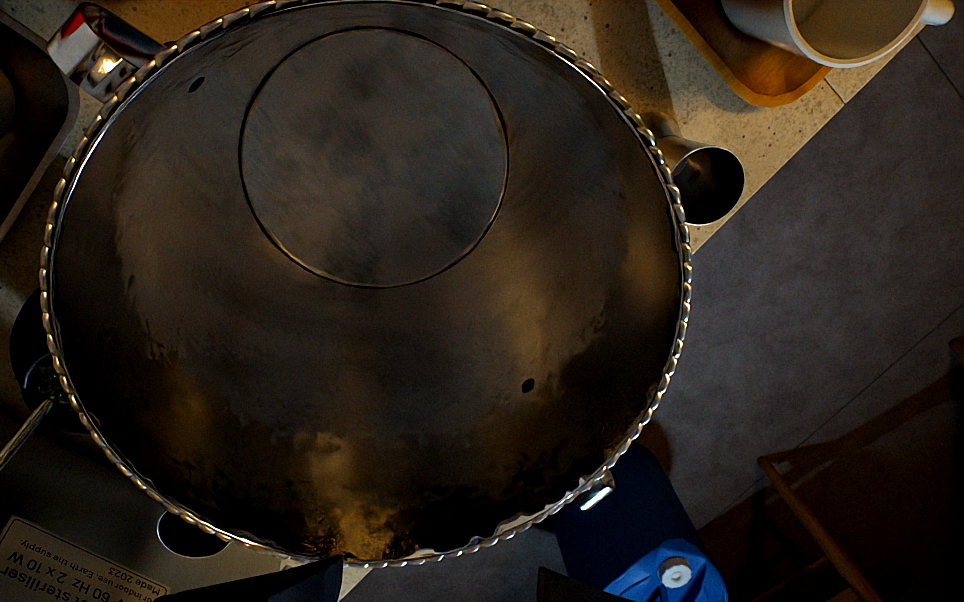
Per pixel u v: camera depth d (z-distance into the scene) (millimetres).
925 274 1645
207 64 277
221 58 287
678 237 274
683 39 452
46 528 437
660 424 1720
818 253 1584
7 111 395
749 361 1679
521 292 424
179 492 299
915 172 1534
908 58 1427
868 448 1842
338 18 332
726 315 1618
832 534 1953
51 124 412
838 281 1621
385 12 302
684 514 1543
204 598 180
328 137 446
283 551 311
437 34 381
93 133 232
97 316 285
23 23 400
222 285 397
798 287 1613
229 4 410
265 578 206
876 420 1806
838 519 1933
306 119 440
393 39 428
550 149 388
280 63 423
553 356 376
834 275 1613
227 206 424
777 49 457
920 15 372
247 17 226
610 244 343
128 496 497
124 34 259
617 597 211
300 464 353
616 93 249
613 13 440
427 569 1811
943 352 1745
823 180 1513
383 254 482
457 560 1812
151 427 303
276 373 392
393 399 406
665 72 459
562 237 396
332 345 434
